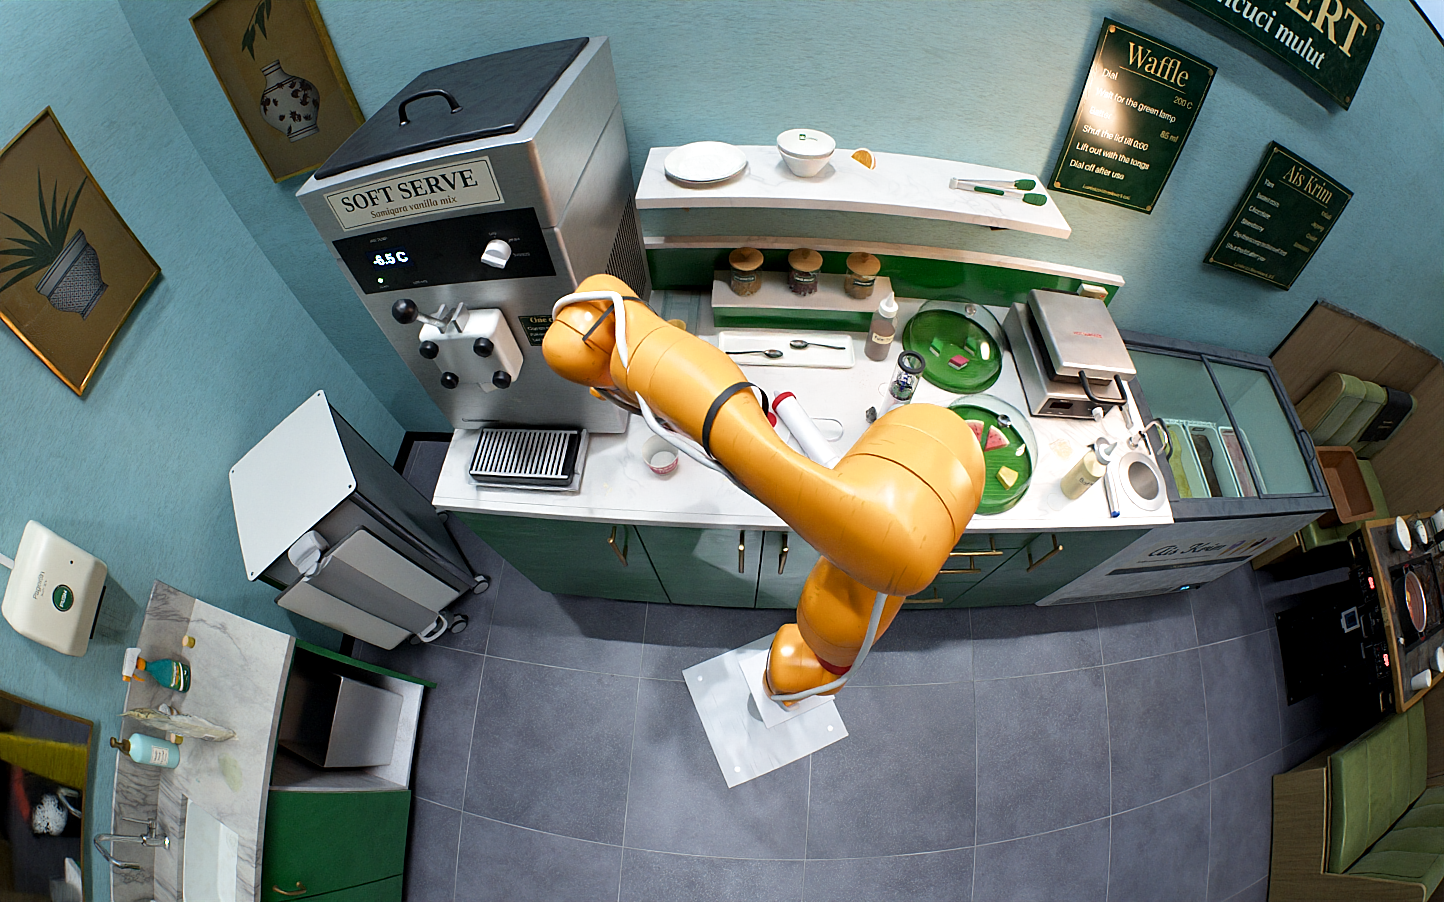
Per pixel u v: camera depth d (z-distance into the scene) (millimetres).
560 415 1073
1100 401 913
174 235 892
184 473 1021
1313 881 553
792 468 305
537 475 1048
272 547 1060
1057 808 1290
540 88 618
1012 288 1234
